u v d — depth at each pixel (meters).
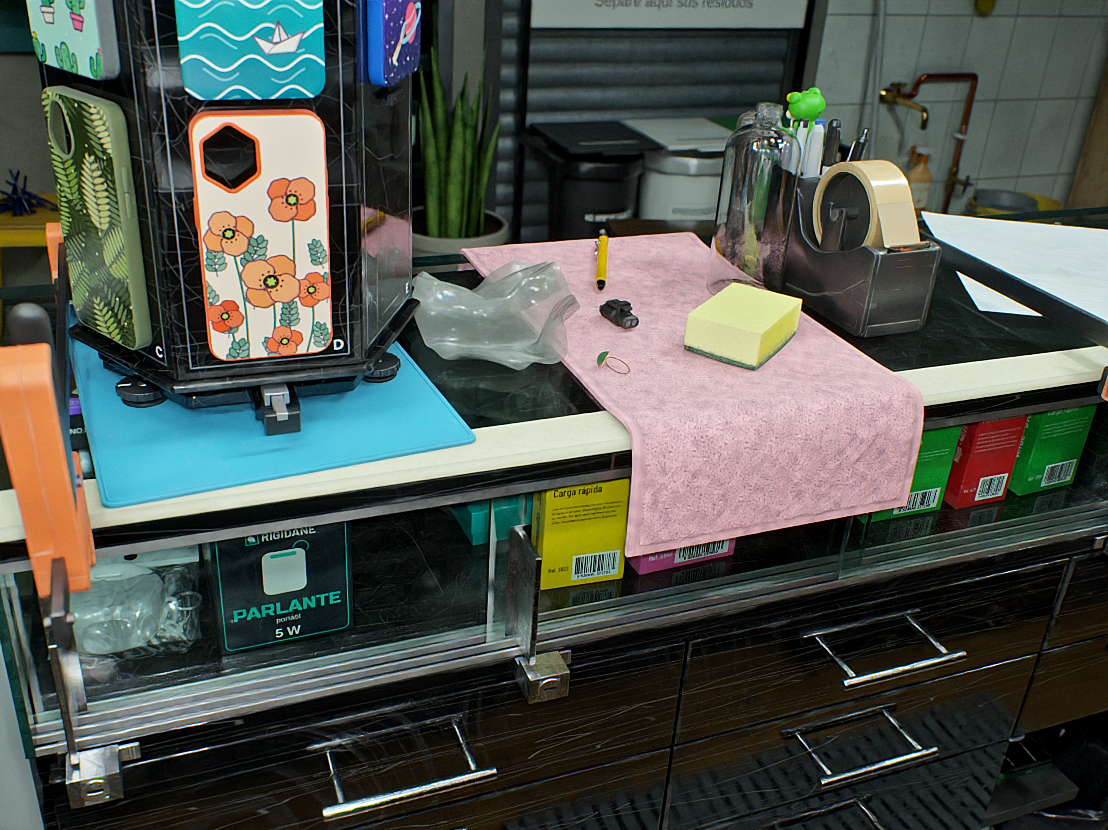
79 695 0.692
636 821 0.917
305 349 0.679
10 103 2.869
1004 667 1.015
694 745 0.900
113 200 0.627
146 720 0.704
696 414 0.741
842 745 0.976
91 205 0.645
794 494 0.784
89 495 0.622
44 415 0.466
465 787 0.822
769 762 0.948
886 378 0.811
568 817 0.882
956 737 1.038
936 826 1.098
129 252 0.639
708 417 0.741
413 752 0.786
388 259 0.735
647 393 0.772
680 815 0.935
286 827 0.774
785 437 0.760
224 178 0.625
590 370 0.801
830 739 0.965
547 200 3.588
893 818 1.062
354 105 0.633
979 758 1.070
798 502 0.789
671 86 3.578
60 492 0.494
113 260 0.650
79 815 0.703
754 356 0.809
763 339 0.809
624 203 3.313
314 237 0.648
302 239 0.646
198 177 0.609
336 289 0.679
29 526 0.500
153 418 0.701
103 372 0.756
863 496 0.811
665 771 0.901
